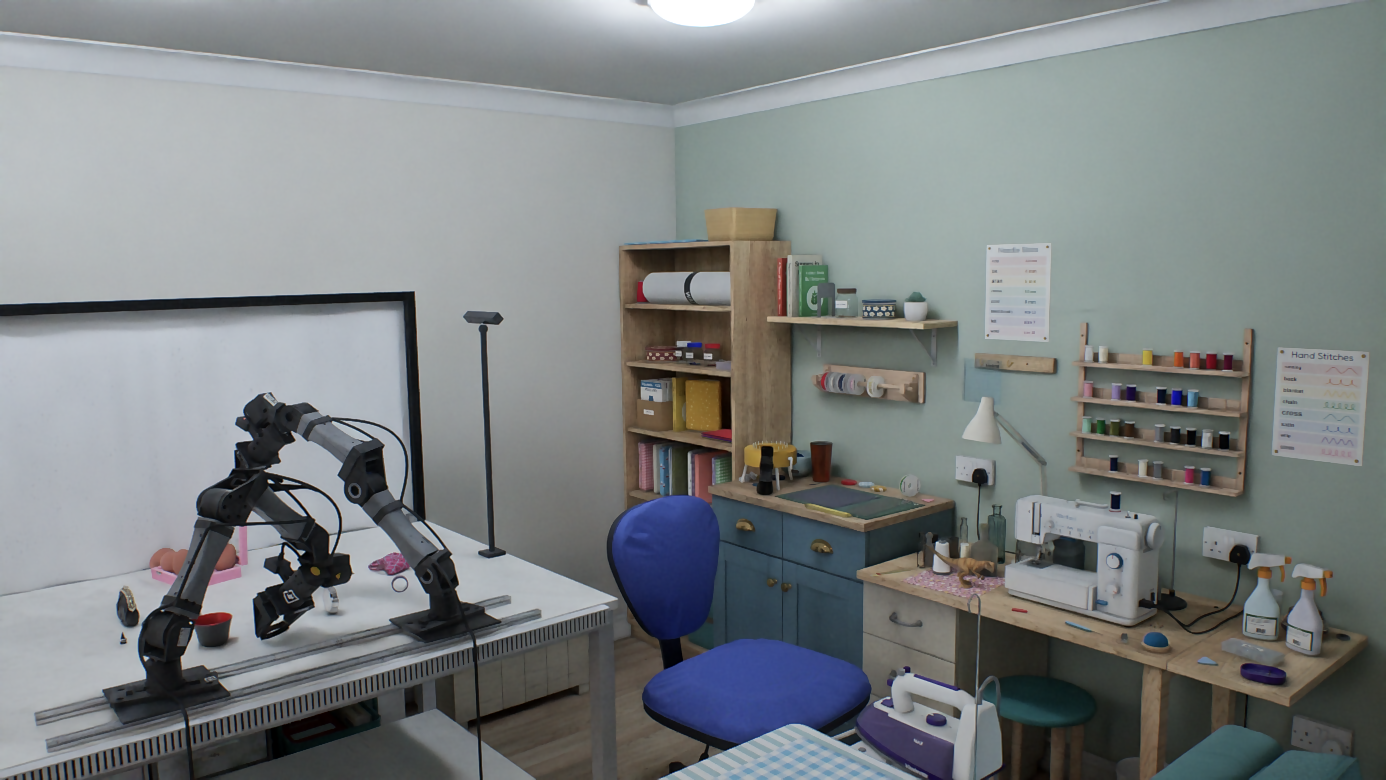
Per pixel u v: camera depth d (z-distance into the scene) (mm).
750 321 3933
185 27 2888
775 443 3865
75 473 2661
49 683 2005
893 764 1659
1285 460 2681
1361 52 2455
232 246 3408
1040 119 3159
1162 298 2906
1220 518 2829
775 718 2539
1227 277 2758
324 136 3575
